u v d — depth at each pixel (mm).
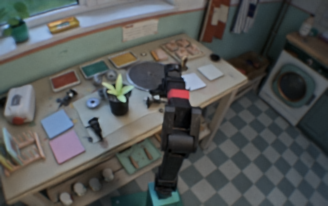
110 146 816
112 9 1170
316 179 1676
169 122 464
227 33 1868
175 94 544
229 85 1134
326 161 1822
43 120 856
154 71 1148
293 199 1540
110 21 1064
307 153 1882
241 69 2075
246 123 2104
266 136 2004
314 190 1598
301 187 1619
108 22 1061
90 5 1097
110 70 1039
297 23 2076
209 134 1665
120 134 859
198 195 1557
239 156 1826
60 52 1038
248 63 2164
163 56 1228
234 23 1760
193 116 464
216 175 1685
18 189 644
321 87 1671
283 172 1724
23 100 810
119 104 852
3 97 911
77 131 848
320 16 1824
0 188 1392
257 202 1525
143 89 1038
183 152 483
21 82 997
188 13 1400
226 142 1924
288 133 2052
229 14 1678
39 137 807
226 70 1229
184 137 473
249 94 2424
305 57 1696
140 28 1252
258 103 2331
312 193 1578
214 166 1743
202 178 1660
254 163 1781
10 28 760
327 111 1693
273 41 2462
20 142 778
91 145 810
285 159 1823
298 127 2103
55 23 988
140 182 1600
